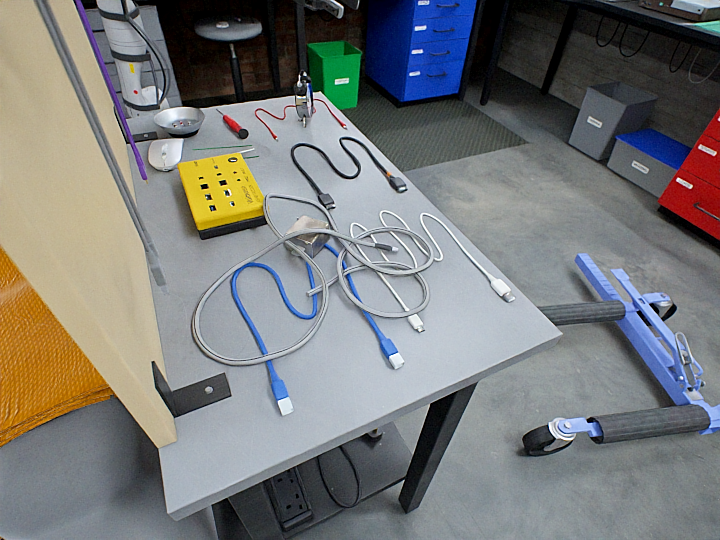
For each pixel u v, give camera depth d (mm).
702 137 1700
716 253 1796
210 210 583
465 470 1095
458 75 2690
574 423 1050
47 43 366
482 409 1222
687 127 2302
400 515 1012
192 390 421
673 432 1096
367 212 657
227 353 458
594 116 2269
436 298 532
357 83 2591
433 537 982
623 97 2341
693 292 1617
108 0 978
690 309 1551
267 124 858
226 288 527
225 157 687
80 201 308
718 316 1532
